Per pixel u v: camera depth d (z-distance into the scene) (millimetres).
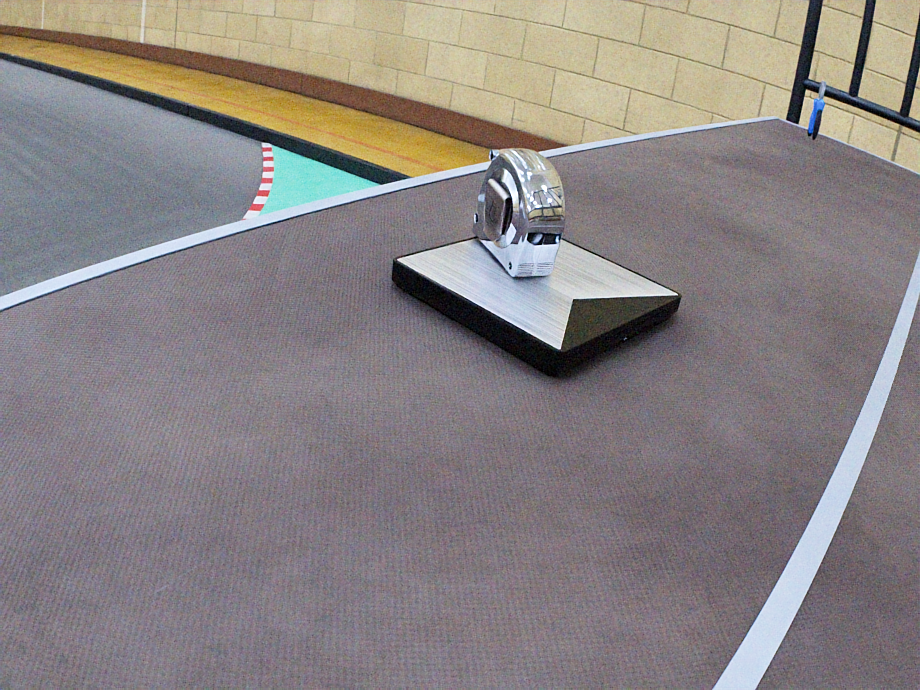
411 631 264
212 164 3269
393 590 282
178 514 297
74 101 4418
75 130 3712
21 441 315
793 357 510
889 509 359
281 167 3293
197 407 367
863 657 263
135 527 285
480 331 469
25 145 3411
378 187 708
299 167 3317
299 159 3432
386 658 251
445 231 627
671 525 336
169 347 413
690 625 280
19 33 8632
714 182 935
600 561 310
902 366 526
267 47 5002
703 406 434
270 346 430
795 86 1665
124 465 317
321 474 338
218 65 5428
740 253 694
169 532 287
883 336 573
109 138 3580
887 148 2675
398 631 263
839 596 297
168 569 269
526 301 480
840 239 814
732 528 337
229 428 356
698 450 393
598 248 642
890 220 973
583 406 418
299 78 4850
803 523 344
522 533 321
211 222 2635
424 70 4164
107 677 216
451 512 328
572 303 487
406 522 318
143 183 2960
